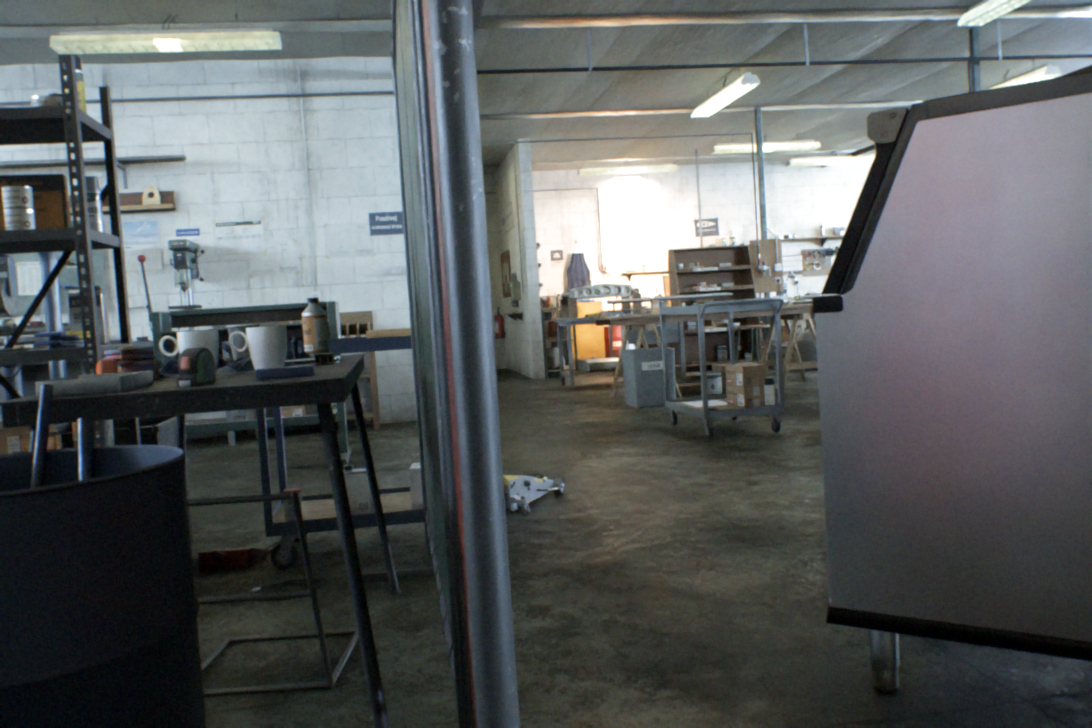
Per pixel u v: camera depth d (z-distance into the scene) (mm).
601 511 4234
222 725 2195
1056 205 1821
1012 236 1871
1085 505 1833
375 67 8309
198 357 1799
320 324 2916
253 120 8175
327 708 2253
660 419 7458
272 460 6549
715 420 7177
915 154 1966
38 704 1201
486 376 611
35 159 7929
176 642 1364
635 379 8404
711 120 12243
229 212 8178
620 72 9455
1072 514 1847
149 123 8051
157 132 8063
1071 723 1936
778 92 10819
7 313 4893
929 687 2154
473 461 612
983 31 8747
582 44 8311
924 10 7959
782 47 8863
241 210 8192
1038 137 1830
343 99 8280
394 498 3968
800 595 2872
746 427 6678
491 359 614
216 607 3138
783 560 3263
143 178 8062
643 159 15121
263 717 2225
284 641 2754
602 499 4497
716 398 7141
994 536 1934
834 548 2135
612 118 11699
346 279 8348
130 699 1279
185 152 8104
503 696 620
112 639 1260
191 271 8004
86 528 1236
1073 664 2230
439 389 1575
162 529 1344
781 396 6272
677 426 6971
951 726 1957
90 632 1238
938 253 1955
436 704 2236
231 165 8164
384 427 8142
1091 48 9709
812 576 3057
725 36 8362
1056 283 1832
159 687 1323
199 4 6696
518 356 14215
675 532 3760
